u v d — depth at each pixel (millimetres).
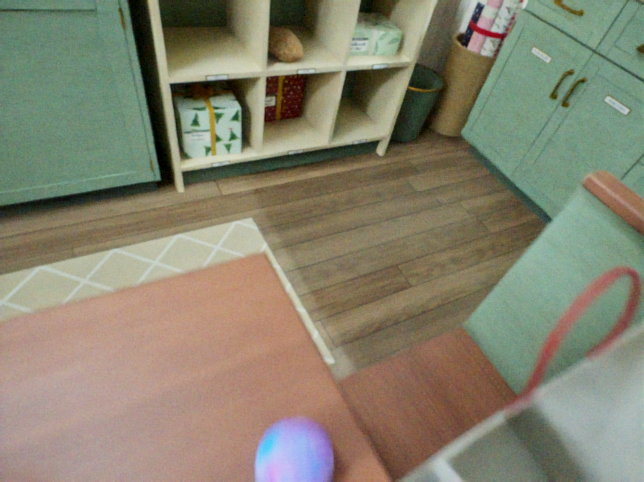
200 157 1539
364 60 1541
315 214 1632
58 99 1123
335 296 1397
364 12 1725
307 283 1410
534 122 1684
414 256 1586
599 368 435
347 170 1850
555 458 523
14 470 190
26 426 202
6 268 1240
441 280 1532
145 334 243
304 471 182
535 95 1654
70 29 1017
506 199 1932
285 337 259
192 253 1398
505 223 1817
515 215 1867
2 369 217
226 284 276
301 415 230
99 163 1320
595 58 1424
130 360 232
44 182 1283
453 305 1467
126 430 209
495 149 1892
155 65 1241
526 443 564
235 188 1643
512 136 1797
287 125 1781
